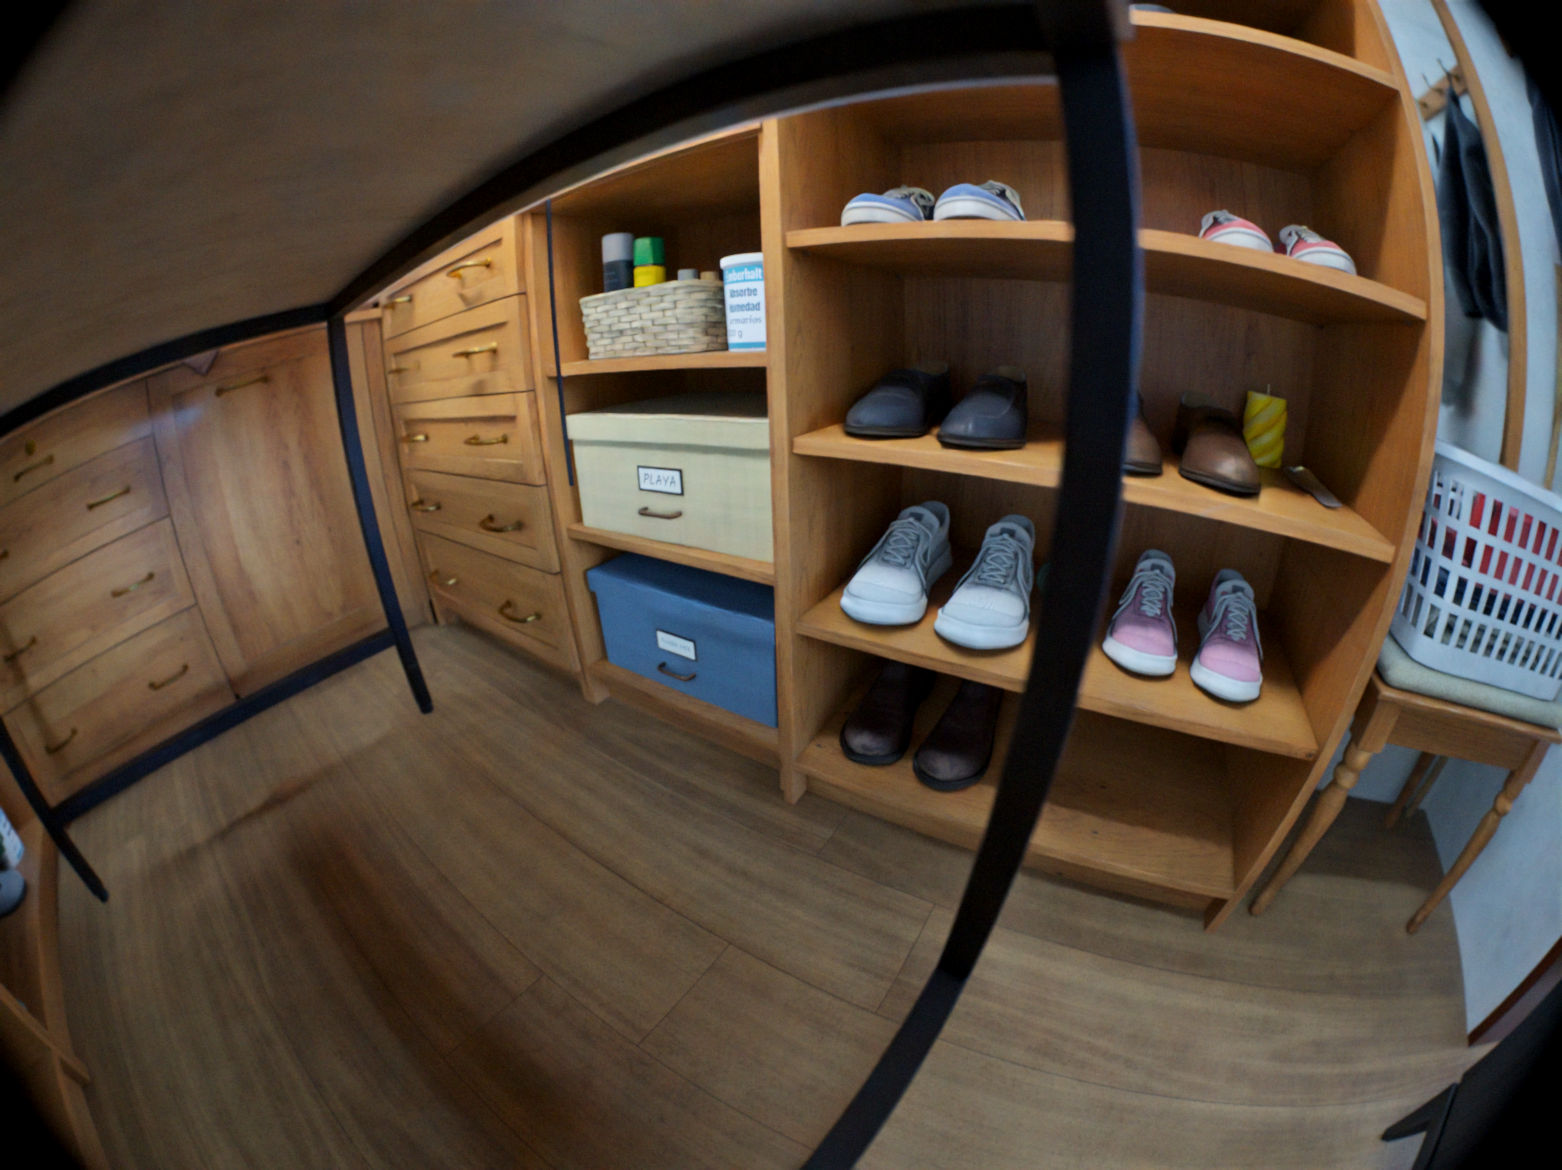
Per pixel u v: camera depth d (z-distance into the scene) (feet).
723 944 2.115
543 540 3.277
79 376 1.168
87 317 0.722
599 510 3.136
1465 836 1.187
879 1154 1.211
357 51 0.433
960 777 2.454
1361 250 1.054
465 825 2.678
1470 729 0.928
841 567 2.776
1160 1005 1.513
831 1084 1.499
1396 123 0.492
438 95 0.684
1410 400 0.902
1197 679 1.761
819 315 2.142
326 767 2.961
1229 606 1.859
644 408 3.033
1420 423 0.854
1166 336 2.176
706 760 3.245
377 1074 1.275
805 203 1.890
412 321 3.399
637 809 2.875
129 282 0.741
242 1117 0.762
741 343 2.330
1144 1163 0.895
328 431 3.621
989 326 2.670
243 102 0.392
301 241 1.231
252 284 1.446
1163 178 1.840
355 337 3.581
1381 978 1.035
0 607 1.146
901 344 2.920
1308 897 1.683
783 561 2.345
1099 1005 1.608
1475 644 0.937
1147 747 2.585
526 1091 1.392
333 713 3.514
